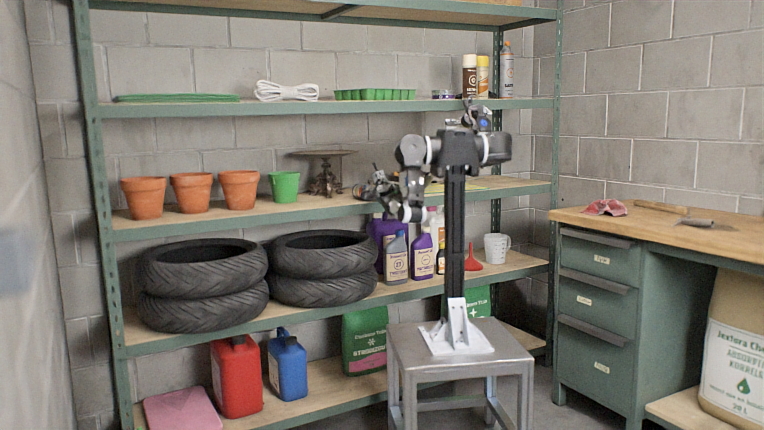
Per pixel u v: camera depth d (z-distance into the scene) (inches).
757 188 85.64
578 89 113.60
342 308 90.08
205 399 92.54
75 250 86.65
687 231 76.26
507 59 105.84
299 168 101.82
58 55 81.83
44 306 55.18
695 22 91.31
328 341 109.93
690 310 87.39
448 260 78.48
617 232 82.68
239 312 79.59
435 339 80.37
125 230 73.16
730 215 86.53
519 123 124.76
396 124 109.91
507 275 105.73
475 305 111.47
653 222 82.64
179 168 92.06
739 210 88.53
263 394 96.02
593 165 112.30
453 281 79.19
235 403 87.83
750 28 84.33
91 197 86.60
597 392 90.76
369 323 101.13
